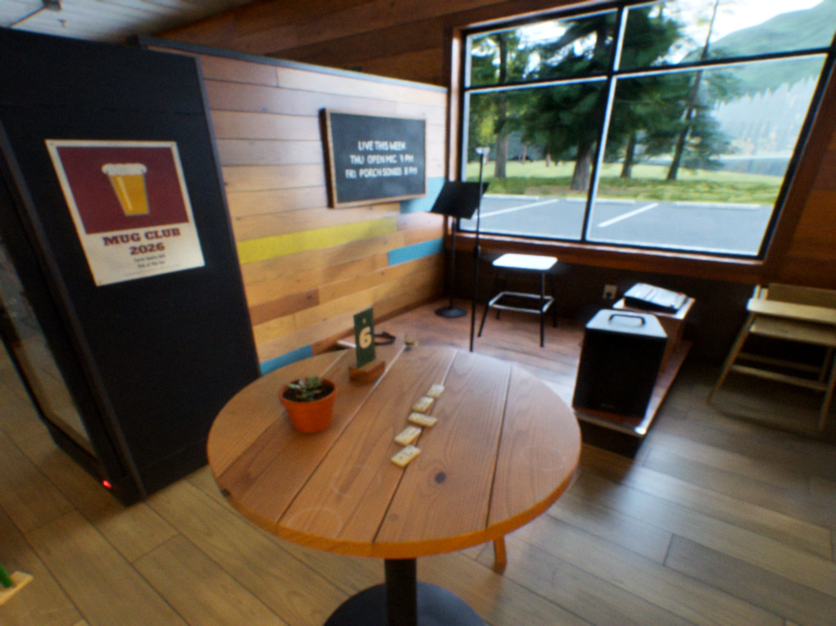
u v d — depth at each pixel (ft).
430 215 11.794
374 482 2.248
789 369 9.044
